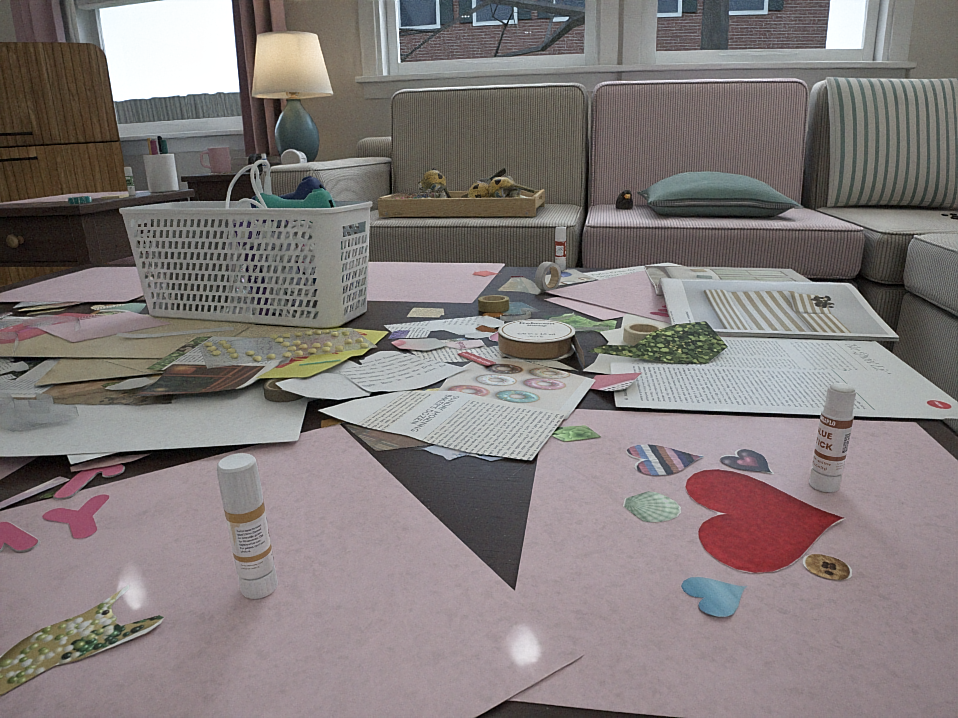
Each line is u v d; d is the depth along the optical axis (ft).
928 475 1.351
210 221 2.511
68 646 0.923
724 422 1.648
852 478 1.354
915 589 1.006
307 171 6.108
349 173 6.849
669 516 1.240
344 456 1.517
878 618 0.949
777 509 1.246
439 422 1.685
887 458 1.432
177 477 1.431
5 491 1.378
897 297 5.240
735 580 1.052
